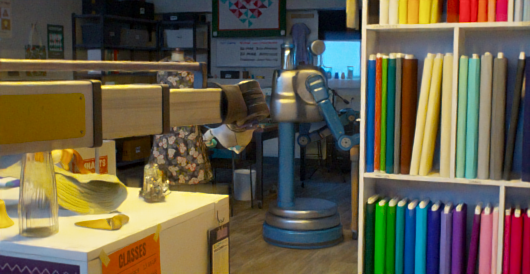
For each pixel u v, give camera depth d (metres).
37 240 1.365
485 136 3.138
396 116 3.279
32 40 7.728
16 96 0.860
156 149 5.536
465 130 3.181
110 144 4.891
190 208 1.688
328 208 5.036
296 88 4.960
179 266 1.621
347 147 4.772
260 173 6.308
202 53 9.736
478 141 3.175
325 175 8.441
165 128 1.077
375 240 3.383
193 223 1.679
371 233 3.389
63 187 1.611
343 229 5.569
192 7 9.454
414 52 3.491
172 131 5.503
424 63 3.477
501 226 3.125
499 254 3.139
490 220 3.172
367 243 3.393
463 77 3.150
